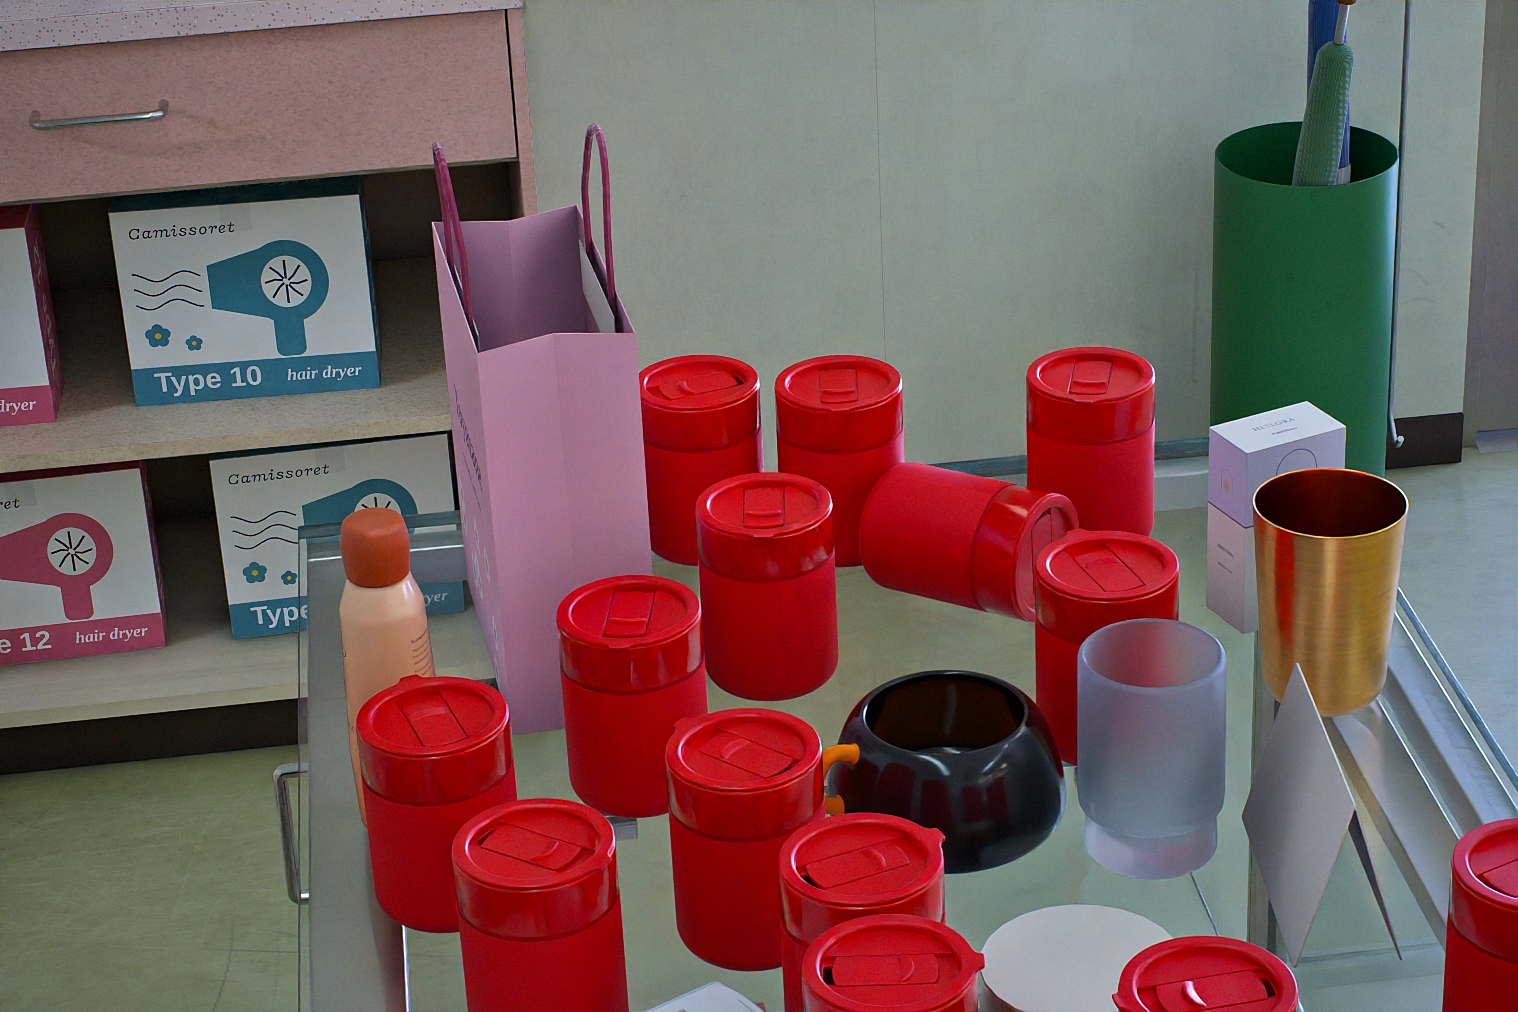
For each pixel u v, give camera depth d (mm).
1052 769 1593
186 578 3656
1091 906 1519
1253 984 1326
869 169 3723
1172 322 3857
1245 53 3717
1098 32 3684
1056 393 1821
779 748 1506
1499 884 1381
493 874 1424
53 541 3442
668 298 3763
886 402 1828
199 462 3772
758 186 3715
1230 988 1325
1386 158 3641
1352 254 3562
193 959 3167
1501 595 3686
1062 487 1842
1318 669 1675
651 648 1595
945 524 1782
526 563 1683
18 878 3308
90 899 3268
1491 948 1376
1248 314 3616
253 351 3352
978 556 1770
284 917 3224
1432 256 3861
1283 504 1704
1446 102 3775
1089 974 1472
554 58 3617
